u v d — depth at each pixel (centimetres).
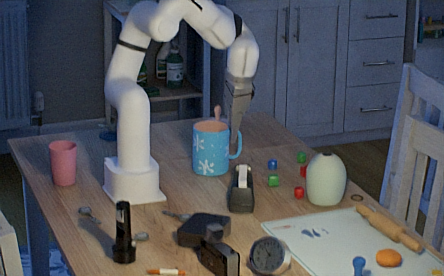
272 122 318.0
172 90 483.7
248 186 259.7
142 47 263.7
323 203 260.0
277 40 481.3
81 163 284.7
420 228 425.0
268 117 322.2
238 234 244.7
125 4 465.4
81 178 274.8
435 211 265.4
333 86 500.4
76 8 487.8
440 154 262.8
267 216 254.3
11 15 464.5
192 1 250.4
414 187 274.5
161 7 250.4
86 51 496.5
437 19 554.8
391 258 227.4
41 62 490.4
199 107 516.9
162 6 250.4
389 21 498.6
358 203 254.1
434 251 236.9
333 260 232.1
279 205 260.5
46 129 500.6
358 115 509.7
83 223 248.9
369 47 499.4
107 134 303.3
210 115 502.7
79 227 246.8
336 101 502.8
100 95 506.2
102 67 501.9
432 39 528.0
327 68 496.1
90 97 504.8
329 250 236.8
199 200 262.8
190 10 252.0
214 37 257.1
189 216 251.2
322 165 257.5
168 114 520.5
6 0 464.4
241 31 266.1
